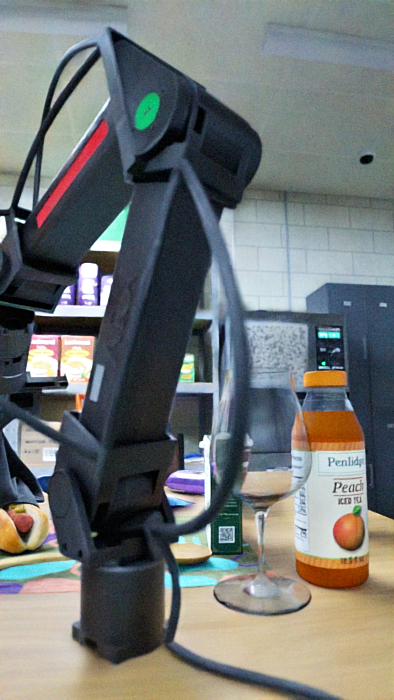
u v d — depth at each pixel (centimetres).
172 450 32.9
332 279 359.4
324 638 30.7
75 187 36.9
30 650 29.0
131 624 28.5
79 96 253.4
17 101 256.1
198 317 277.6
